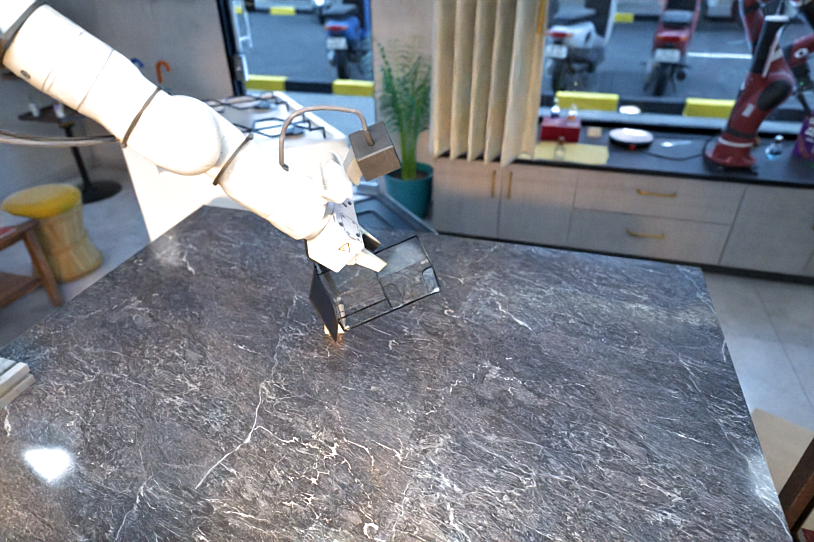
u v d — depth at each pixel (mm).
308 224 628
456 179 2769
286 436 770
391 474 713
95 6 3437
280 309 1033
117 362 911
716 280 2653
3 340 2344
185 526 655
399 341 946
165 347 942
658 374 865
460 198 2820
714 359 893
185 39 3380
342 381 863
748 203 2424
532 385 849
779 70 2331
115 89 490
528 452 740
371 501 680
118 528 654
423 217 3260
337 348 933
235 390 850
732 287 2599
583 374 868
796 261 2500
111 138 541
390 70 2912
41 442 768
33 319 2470
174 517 665
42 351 938
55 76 468
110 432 782
